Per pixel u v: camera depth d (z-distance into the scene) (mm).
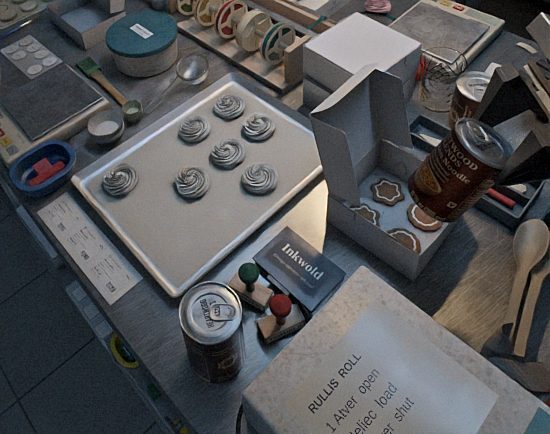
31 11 1464
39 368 1511
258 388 518
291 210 863
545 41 550
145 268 785
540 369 620
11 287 1732
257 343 697
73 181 939
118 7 1310
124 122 1072
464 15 1189
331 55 963
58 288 1715
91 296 782
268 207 869
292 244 797
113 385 1455
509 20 2627
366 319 562
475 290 721
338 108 796
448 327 685
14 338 1590
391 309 568
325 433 479
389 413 487
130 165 974
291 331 697
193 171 916
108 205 906
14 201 1730
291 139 986
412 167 854
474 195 624
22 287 1730
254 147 979
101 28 1297
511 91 627
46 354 1542
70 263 824
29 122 1039
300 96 1081
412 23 1173
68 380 1476
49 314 1644
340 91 768
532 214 805
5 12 1454
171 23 1213
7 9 1487
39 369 1508
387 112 838
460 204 634
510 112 647
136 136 1015
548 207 797
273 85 1100
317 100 1022
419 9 1214
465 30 1132
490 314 692
